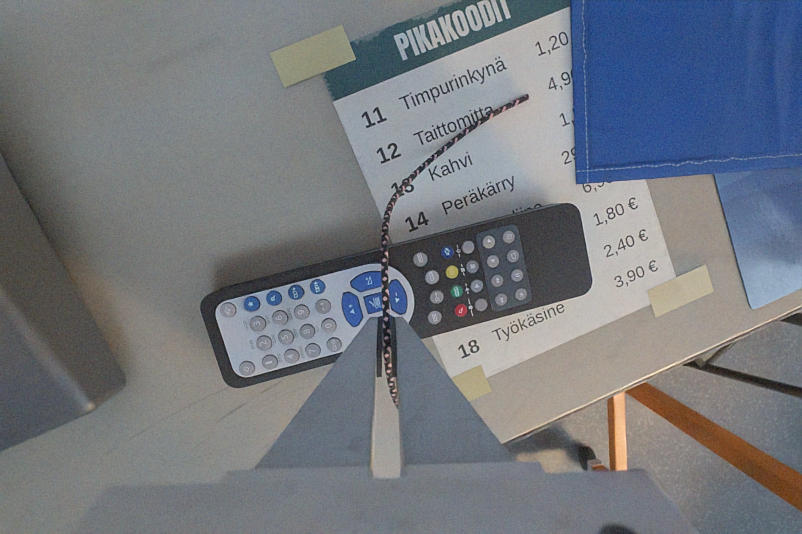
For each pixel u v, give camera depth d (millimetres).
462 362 256
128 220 226
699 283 266
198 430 244
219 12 218
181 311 235
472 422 111
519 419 266
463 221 245
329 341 221
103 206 224
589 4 236
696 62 247
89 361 207
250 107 226
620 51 242
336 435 105
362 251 242
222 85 223
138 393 238
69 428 236
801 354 1325
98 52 215
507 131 241
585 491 70
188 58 219
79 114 217
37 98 214
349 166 235
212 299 215
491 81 237
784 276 272
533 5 234
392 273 221
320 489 69
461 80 235
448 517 64
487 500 68
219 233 232
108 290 230
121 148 221
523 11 234
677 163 254
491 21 233
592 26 238
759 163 259
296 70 225
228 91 224
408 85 232
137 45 216
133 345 235
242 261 235
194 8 217
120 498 67
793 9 249
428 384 130
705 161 255
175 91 221
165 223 228
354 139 233
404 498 68
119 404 238
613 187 252
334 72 227
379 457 259
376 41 228
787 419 1349
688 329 270
